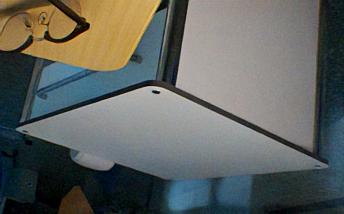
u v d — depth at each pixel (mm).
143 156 1022
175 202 7093
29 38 489
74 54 589
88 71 787
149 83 648
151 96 682
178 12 702
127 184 6278
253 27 827
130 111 757
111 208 8096
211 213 7601
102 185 6626
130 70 737
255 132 765
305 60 918
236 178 5036
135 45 551
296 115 867
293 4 924
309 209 6080
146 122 798
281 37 878
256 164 949
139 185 6221
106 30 519
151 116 765
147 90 662
